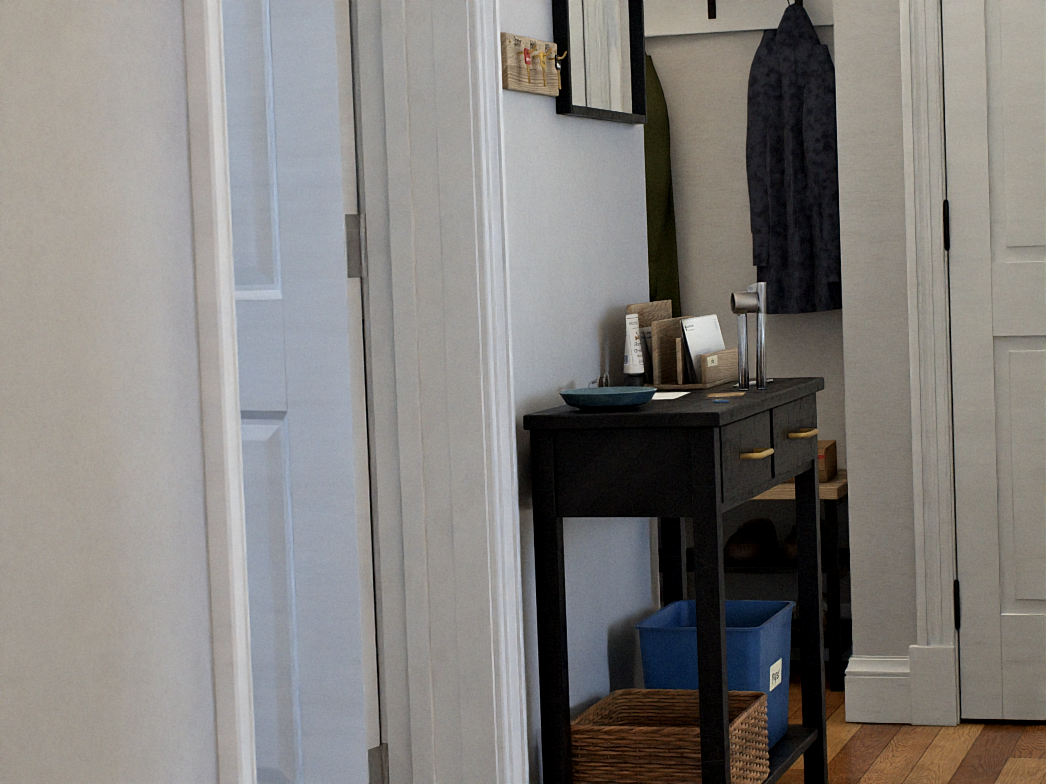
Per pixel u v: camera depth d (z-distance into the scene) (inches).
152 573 94.87
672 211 229.21
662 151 227.76
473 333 132.66
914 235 196.08
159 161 96.08
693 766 138.79
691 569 218.46
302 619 136.34
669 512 135.90
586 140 153.07
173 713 96.39
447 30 131.91
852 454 199.68
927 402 196.97
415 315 133.26
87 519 89.92
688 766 138.81
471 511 133.40
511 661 135.04
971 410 196.52
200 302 99.11
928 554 197.64
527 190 141.32
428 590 134.38
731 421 136.61
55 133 88.13
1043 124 193.34
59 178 88.35
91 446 90.31
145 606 94.25
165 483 96.08
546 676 138.45
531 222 141.94
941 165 195.53
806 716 162.84
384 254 134.00
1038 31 192.96
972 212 195.40
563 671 138.49
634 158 163.92
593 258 154.10
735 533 223.28
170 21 97.23
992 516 196.59
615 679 157.22
